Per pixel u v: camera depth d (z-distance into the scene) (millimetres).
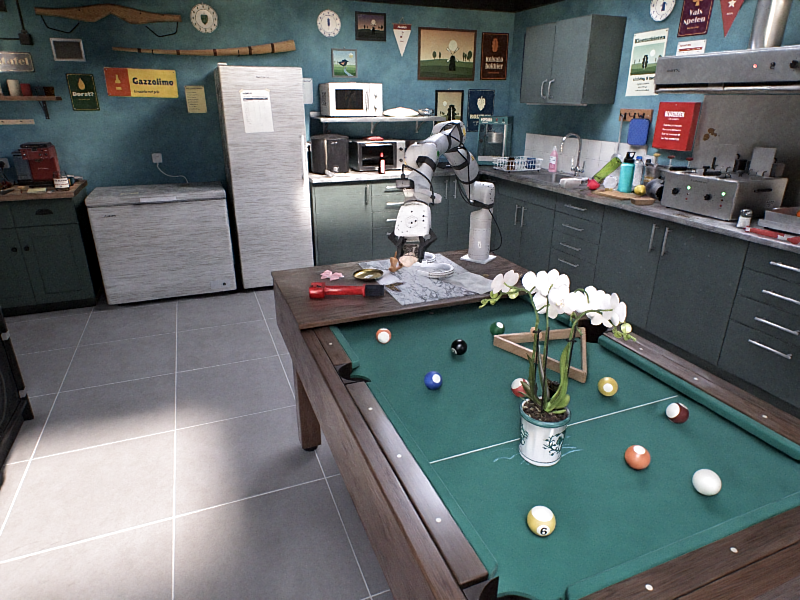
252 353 3233
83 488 2111
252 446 2371
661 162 3616
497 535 924
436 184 4595
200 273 4039
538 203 4050
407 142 4918
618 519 961
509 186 4389
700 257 2793
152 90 4027
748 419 1200
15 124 3782
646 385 1411
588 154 4257
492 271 2116
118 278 3827
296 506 2023
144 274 3886
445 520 905
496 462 1110
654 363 1455
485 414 1279
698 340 2872
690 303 2889
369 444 1103
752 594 772
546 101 4186
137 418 2574
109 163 4091
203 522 1945
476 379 1438
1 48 3607
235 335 3477
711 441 1181
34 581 1704
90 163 4043
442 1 4583
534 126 4876
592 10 4018
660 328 3106
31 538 1870
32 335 3464
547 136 4709
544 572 852
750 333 2588
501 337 1628
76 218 3644
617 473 1079
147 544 1848
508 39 4984
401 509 929
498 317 1846
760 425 1178
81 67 3814
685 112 3329
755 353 2578
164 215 3798
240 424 2530
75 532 1897
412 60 4712
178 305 3975
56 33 3692
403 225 1476
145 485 2129
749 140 3028
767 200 2787
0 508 2006
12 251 3541
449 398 1346
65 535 1884
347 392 1299
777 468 1095
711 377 1375
